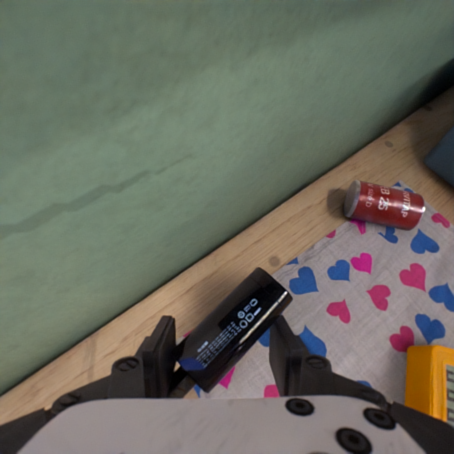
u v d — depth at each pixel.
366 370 0.161
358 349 0.167
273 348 0.128
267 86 0.107
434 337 0.169
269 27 0.084
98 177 0.088
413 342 0.168
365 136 0.250
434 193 0.230
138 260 0.150
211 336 0.119
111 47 0.060
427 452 0.061
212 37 0.074
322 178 0.239
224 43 0.079
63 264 0.109
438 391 0.132
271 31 0.086
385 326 0.174
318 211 0.221
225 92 0.095
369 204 0.190
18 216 0.077
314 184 0.235
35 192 0.075
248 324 0.121
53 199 0.082
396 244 0.204
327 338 0.171
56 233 0.093
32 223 0.083
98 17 0.053
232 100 0.101
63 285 0.120
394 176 0.240
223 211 0.174
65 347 0.173
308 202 0.225
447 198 0.227
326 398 0.067
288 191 0.226
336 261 0.198
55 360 0.166
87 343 0.171
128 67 0.066
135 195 0.107
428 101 0.314
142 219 0.123
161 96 0.080
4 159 0.062
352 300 0.183
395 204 0.186
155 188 0.112
